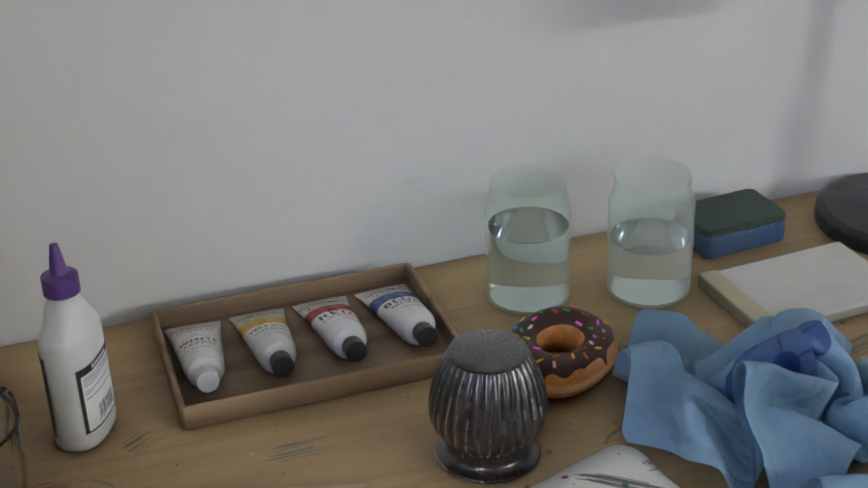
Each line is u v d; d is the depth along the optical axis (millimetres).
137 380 1245
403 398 1206
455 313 1325
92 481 1120
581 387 1184
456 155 1370
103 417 1158
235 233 1333
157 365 1265
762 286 1324
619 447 1111
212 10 1230
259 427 1176
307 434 1165
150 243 1310
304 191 1336
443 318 1275
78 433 1142
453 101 1343
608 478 1073
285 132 1303
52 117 1228
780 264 1359
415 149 1353
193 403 1202
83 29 1202
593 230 1460
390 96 1320
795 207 1488
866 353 1241
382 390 1217
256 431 1171
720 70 1421
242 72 1264
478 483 1101
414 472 1116
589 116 1397
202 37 1238
